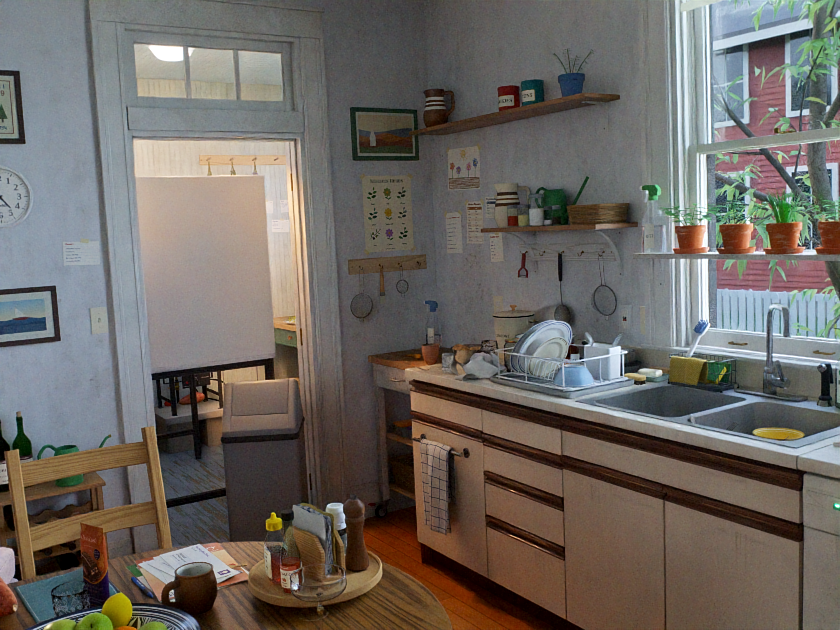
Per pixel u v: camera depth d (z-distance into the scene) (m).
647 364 3.379
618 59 3.377
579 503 2.869
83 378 3.660
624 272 3.463
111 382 3.726
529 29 3.806
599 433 2.773
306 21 4.107
